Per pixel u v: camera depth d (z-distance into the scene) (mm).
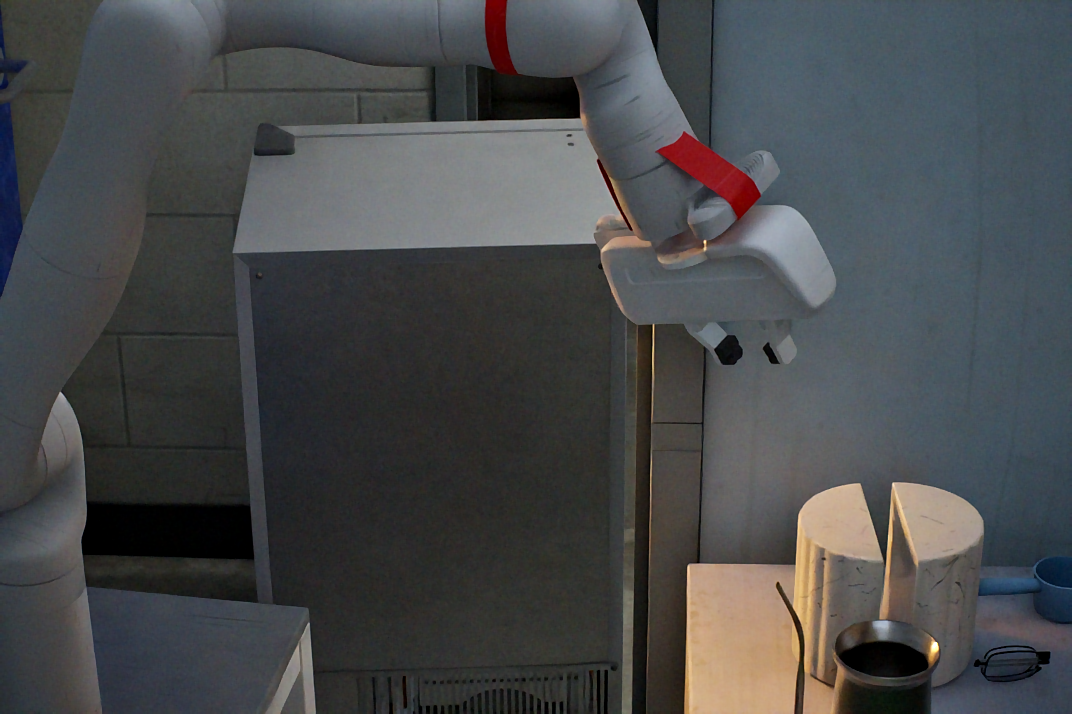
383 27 1571
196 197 3434
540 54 1547
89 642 1941
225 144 3395
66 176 1656
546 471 2832
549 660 2954
